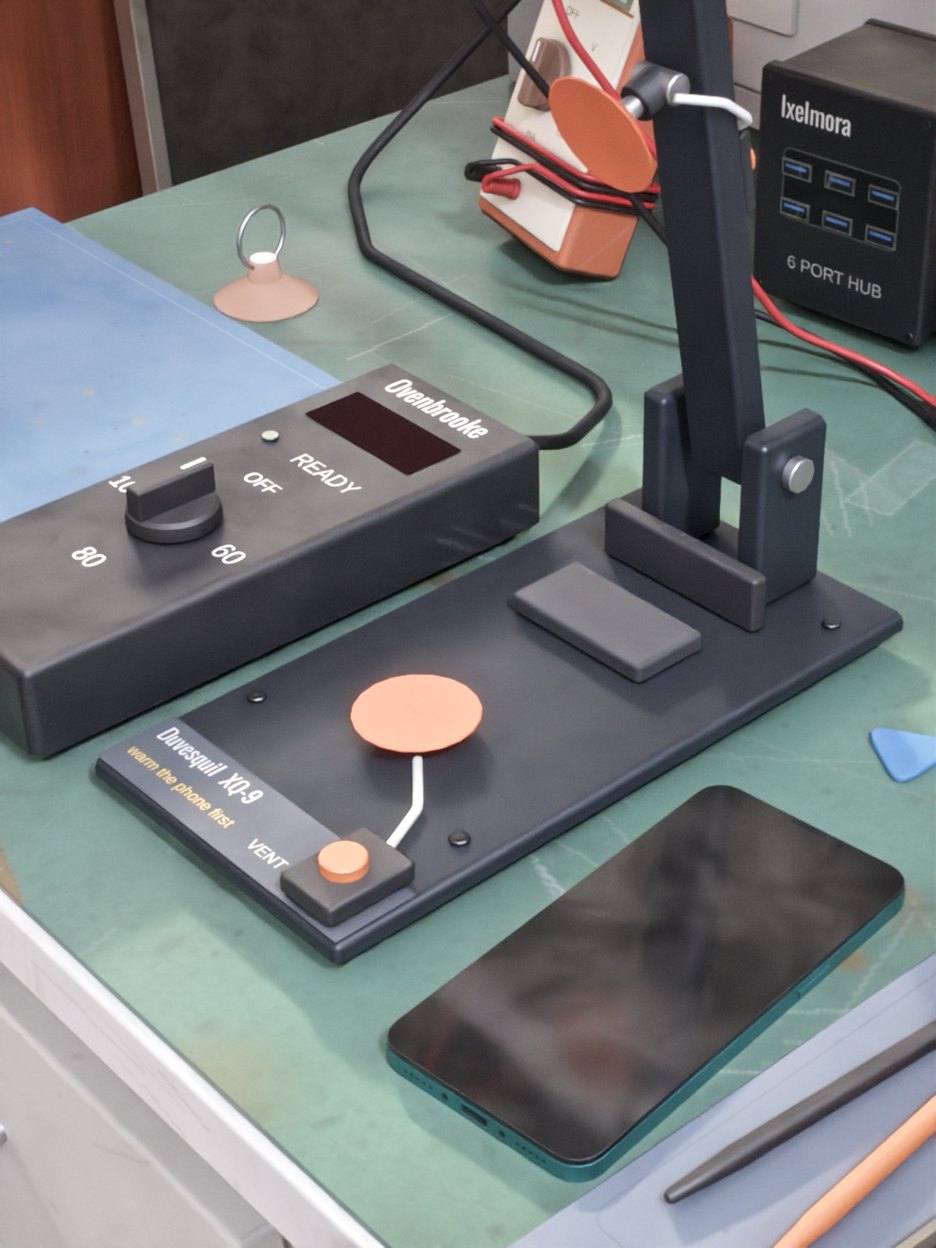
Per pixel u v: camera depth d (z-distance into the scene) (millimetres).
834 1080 598
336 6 1677
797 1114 580
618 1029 608
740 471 747
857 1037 610
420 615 763
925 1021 615
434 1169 579
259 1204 603
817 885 653
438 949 647
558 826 675
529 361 938
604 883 656
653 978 623
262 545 750
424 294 991
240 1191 610
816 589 770
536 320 968
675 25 652
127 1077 643
